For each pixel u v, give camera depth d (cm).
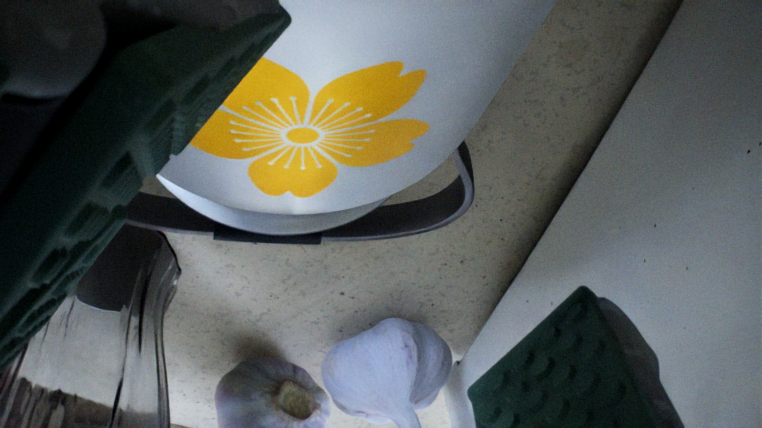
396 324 37.0
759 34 24.6
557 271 33.3
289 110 16.2
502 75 19.0
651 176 28.8
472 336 41.2
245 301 37.9
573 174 35.9
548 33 31.6
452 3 13.8
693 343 24.3
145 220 32.5
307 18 13.5
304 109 16.2
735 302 23.0
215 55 5.2
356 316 39.3
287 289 37.8
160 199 33.2
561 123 34.2
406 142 18.7
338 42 14.2
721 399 22.3
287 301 38.2
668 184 27.7
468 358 38.6
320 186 19.6
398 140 18.4
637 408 7.0
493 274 38.8
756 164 23.5
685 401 23.8
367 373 36.1
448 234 37.0
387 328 36.9
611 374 7.7
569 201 33.8
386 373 36.0
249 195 20.0
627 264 28.8
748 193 23.6
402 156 19.4
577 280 31.7
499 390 9.2
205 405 41.8
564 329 9.0
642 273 27.8
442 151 21.0
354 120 16.9
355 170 19.2
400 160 19.6
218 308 37.9
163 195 33.9
